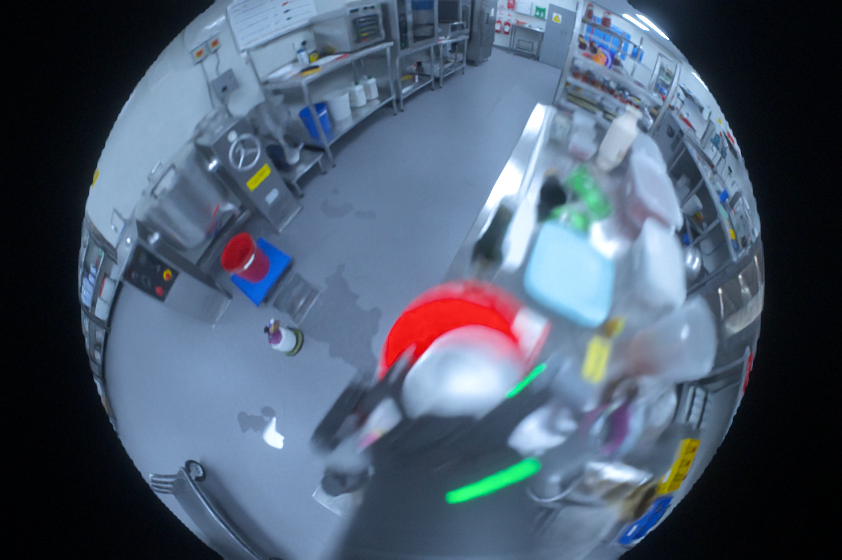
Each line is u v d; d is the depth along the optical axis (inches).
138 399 38.83
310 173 78.14
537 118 30.60
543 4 96.73
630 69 103.34
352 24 45.92
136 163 24.87
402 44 64.35
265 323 54.31
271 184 55.86
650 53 67.05
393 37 60.81
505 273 19.18
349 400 4.57
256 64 43.56
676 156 58.76
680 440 6.83
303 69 46.99
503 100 100.19
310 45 54.58
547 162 25.43
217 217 41.83
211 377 47.37
